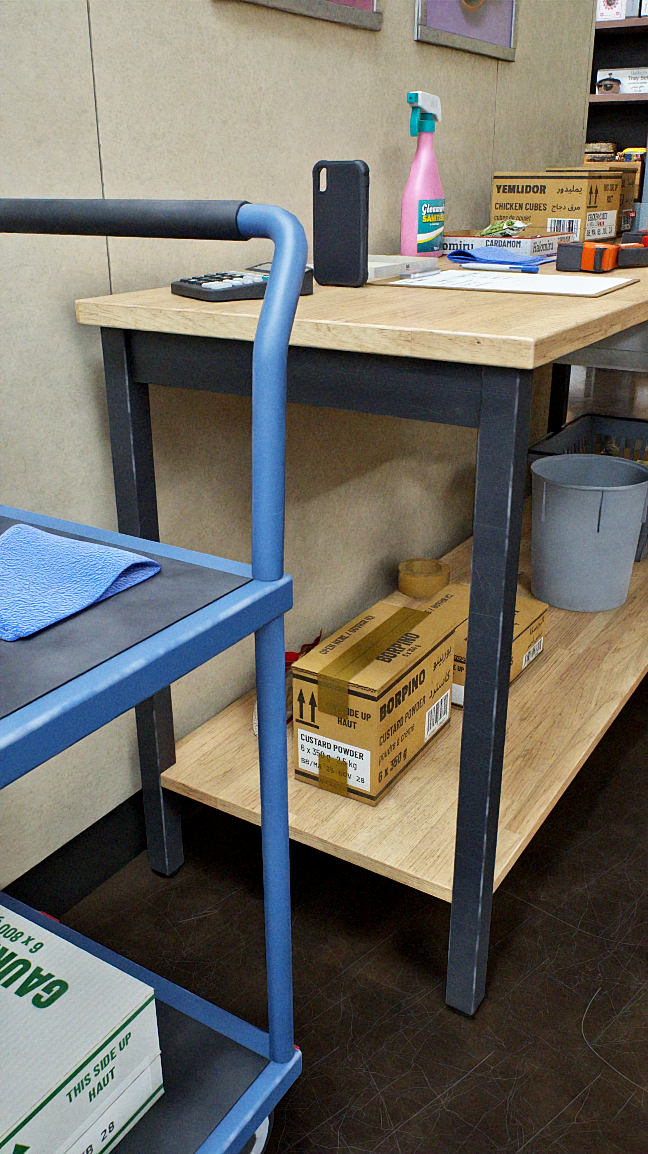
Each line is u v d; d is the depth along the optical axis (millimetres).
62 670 638
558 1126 1127
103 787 1469
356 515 1964
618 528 1897
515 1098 1163
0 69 1068
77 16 1140
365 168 1242
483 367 960
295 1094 1169
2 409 1167
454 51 1917
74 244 1208
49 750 596
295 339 1042
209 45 1336
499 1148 1102
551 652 1808
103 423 1314
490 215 2210
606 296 1207
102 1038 848
